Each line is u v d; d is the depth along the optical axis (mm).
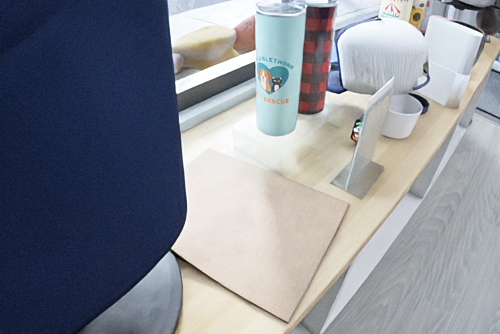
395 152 577
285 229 444
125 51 180
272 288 376
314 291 376
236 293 374
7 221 149
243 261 406
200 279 392
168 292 359
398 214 1113
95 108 163
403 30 527
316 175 533
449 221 1159
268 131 528
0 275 156
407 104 634
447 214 1187
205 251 415
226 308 362
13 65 116
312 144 599
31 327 187
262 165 556
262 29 422
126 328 321
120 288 244
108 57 165
